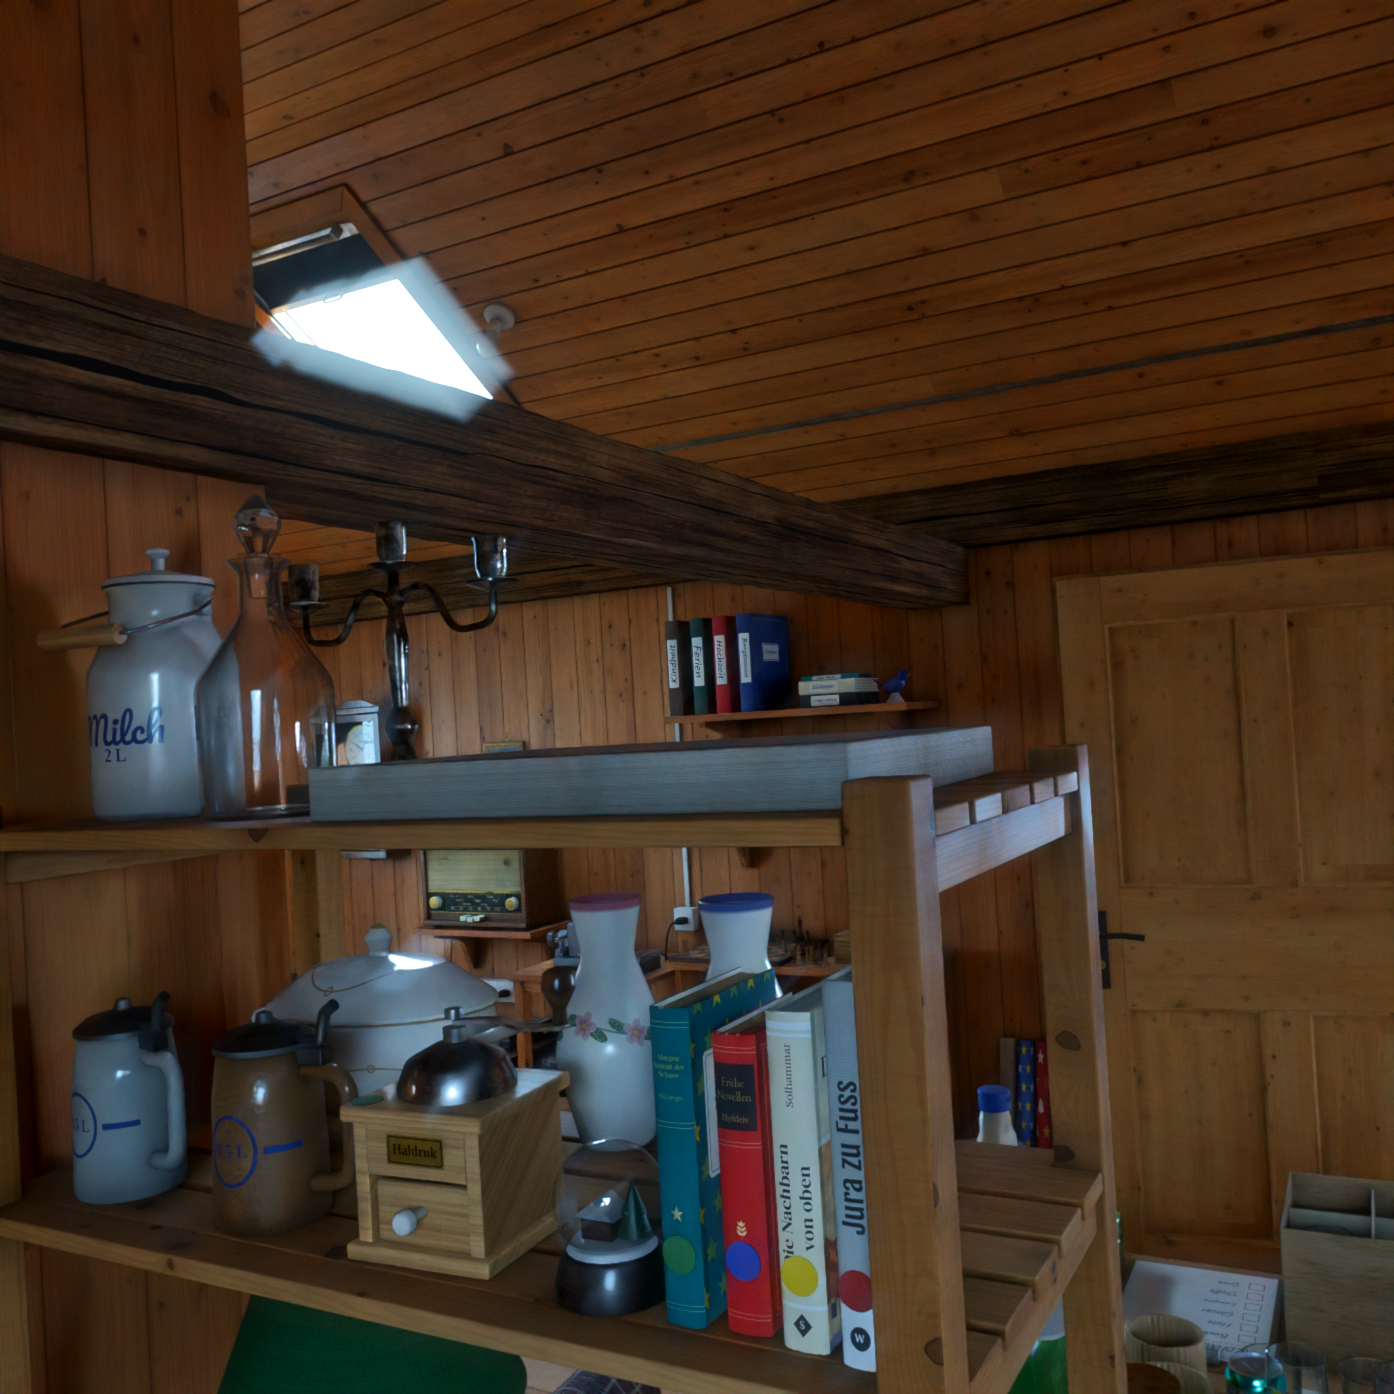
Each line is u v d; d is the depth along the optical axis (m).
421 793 0.891
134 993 1.321
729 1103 0.788
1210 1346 1.789
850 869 0.693
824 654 4.082
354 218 3.400
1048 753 1.038
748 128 2.932
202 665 1.124
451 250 3.442
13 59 1.263
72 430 1.245
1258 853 3.350
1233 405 3.337
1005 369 3.395
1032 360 3.348
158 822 1.059
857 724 4.032
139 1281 1.306
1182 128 2.713
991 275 3.142
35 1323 1.207
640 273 3.373
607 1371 0.775
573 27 2.769
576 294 3.485
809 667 4.108
